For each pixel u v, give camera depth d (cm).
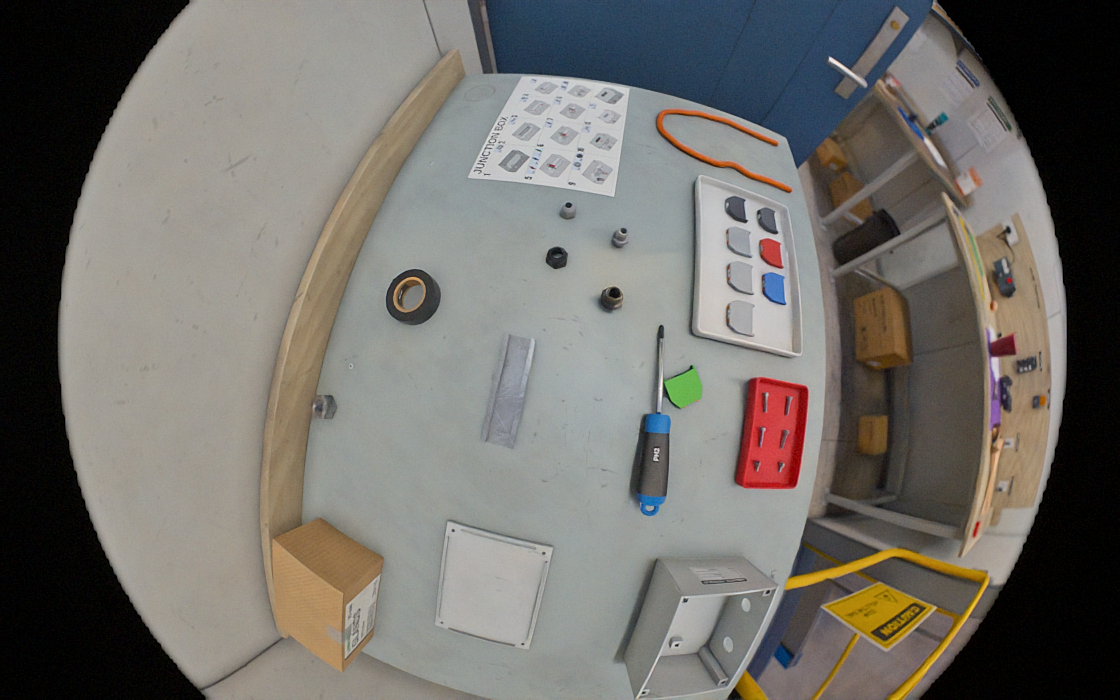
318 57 14.6
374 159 28.2
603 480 26.1
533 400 27.7
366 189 28.8
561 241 31.3
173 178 6.7
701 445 26.7
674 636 21.5
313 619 14.5
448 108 37.0
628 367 28.4
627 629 22.2
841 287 124.5
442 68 32.6
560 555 24.3
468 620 21.9
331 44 14.9
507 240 31.3
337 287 28.6
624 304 29.8
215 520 12.4
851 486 100.5
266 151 14.9
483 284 30.1
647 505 25.5
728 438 26.8
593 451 26.7
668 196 32.9
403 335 28.9
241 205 14.5
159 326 8.5
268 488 19.3
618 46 42.2
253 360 19.4
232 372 16.9
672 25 34.3
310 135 19.1
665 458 24.0
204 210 10.9
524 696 19.4
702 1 27.1
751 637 16.1
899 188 99.0
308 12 9.6
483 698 19.7
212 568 9.7
